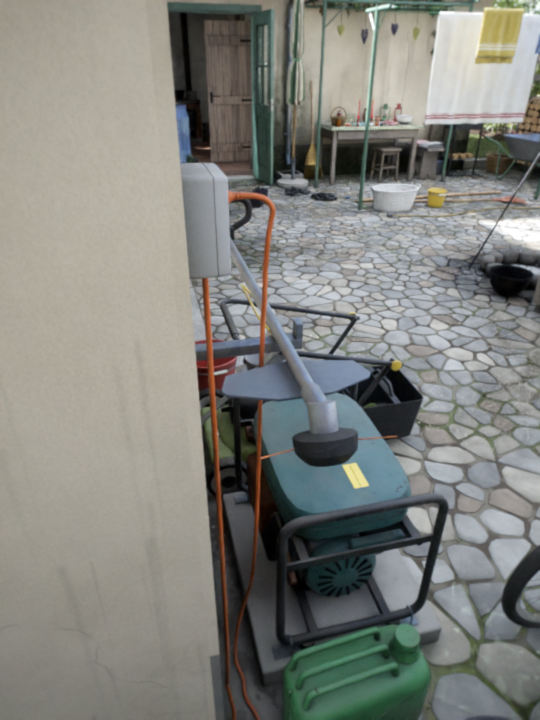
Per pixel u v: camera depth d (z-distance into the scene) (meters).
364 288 3.908
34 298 0.592
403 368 2.879
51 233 0.562
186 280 0.626
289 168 7.685
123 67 0.503
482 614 1.595
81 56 0.490
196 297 3.741
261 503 1.498
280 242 4.908
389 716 1.229
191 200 0.624
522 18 5.139
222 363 2.668
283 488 1.316
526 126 7.913
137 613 0.909
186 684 1.056
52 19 0.471
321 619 1.501
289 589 1.586
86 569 0.826
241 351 1.049
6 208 0.539
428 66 7.454
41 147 0.519
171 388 0.697
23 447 0.686
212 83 8.210
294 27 6.249
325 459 0.785
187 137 5.421
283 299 3.718
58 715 1.000
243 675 1.422
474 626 1.561
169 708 1.085
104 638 0.921
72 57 0.489
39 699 0.961
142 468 0.752
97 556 0.817
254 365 2.539
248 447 2.040
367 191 6.914
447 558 1.779
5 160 0.517
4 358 0.619
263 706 1.362
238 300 2.122
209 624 0.976
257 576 1.625
